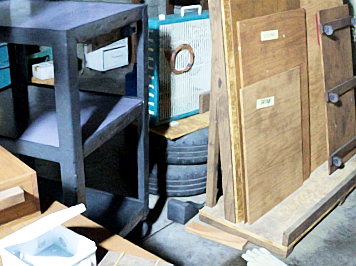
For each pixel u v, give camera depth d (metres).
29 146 1.673
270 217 2.420
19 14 1.776
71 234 0.756
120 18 1.765
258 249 2.277
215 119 2.318
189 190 2.652
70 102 1.546
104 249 0.792
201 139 2.549
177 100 2.672
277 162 2.469
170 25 2.412
